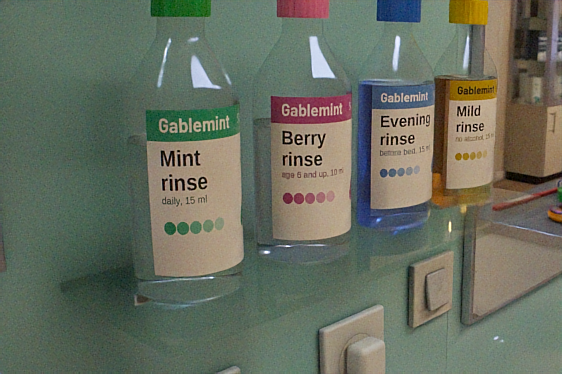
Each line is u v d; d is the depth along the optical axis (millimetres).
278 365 615
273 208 488
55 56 409
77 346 446
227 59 525
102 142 447
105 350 466
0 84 379
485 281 869
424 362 808
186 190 400
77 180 435
